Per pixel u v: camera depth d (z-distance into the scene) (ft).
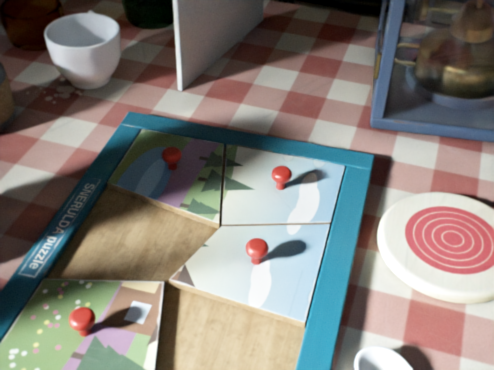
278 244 1.473
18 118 1.853
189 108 1.912
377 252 1.507
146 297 1.351
